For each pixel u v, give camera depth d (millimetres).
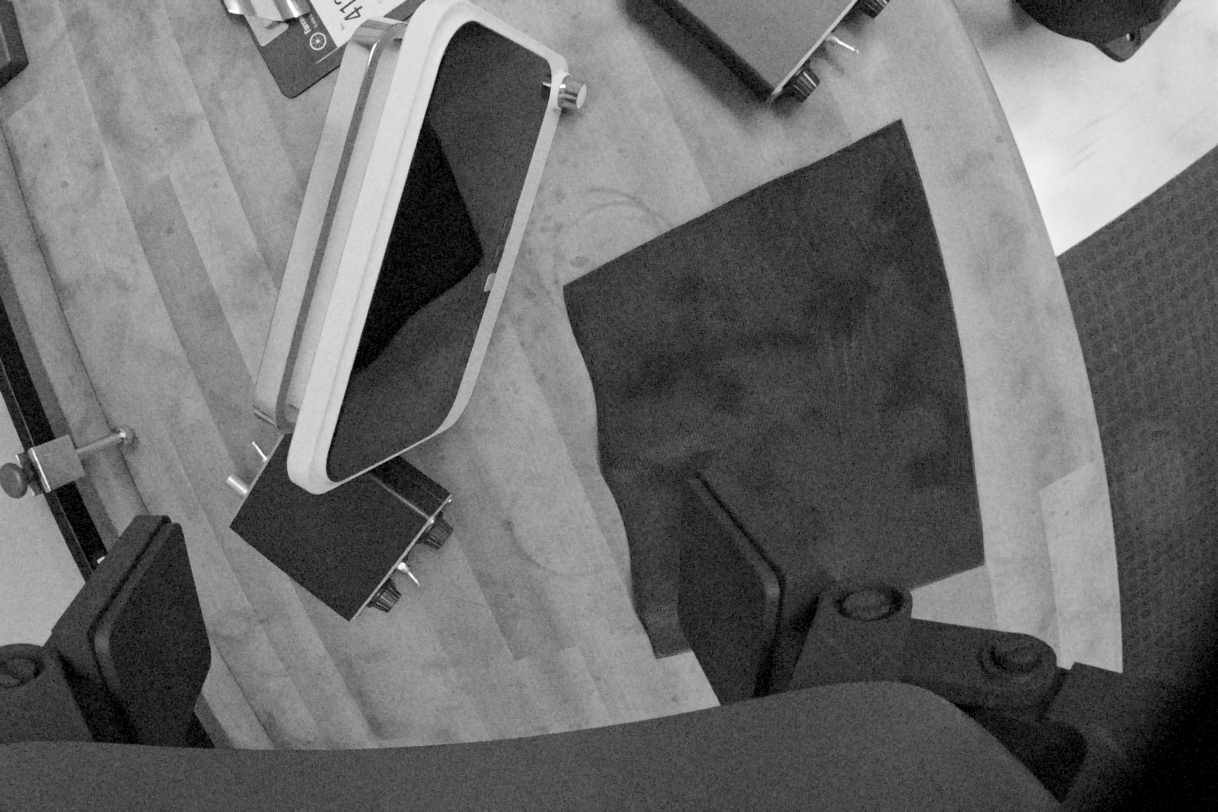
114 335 541
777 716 56
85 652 87
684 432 401
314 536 452
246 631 525
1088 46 404
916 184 364
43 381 509
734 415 393
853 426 383
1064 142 418
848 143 378
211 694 503
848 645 72
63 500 441
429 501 440
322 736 512
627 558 432
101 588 98
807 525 390
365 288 301
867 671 66
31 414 449
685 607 122
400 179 295
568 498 441
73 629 87
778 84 353
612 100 420
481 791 52
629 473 419
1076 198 417
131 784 54
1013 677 61
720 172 403
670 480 418
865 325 378
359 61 308
